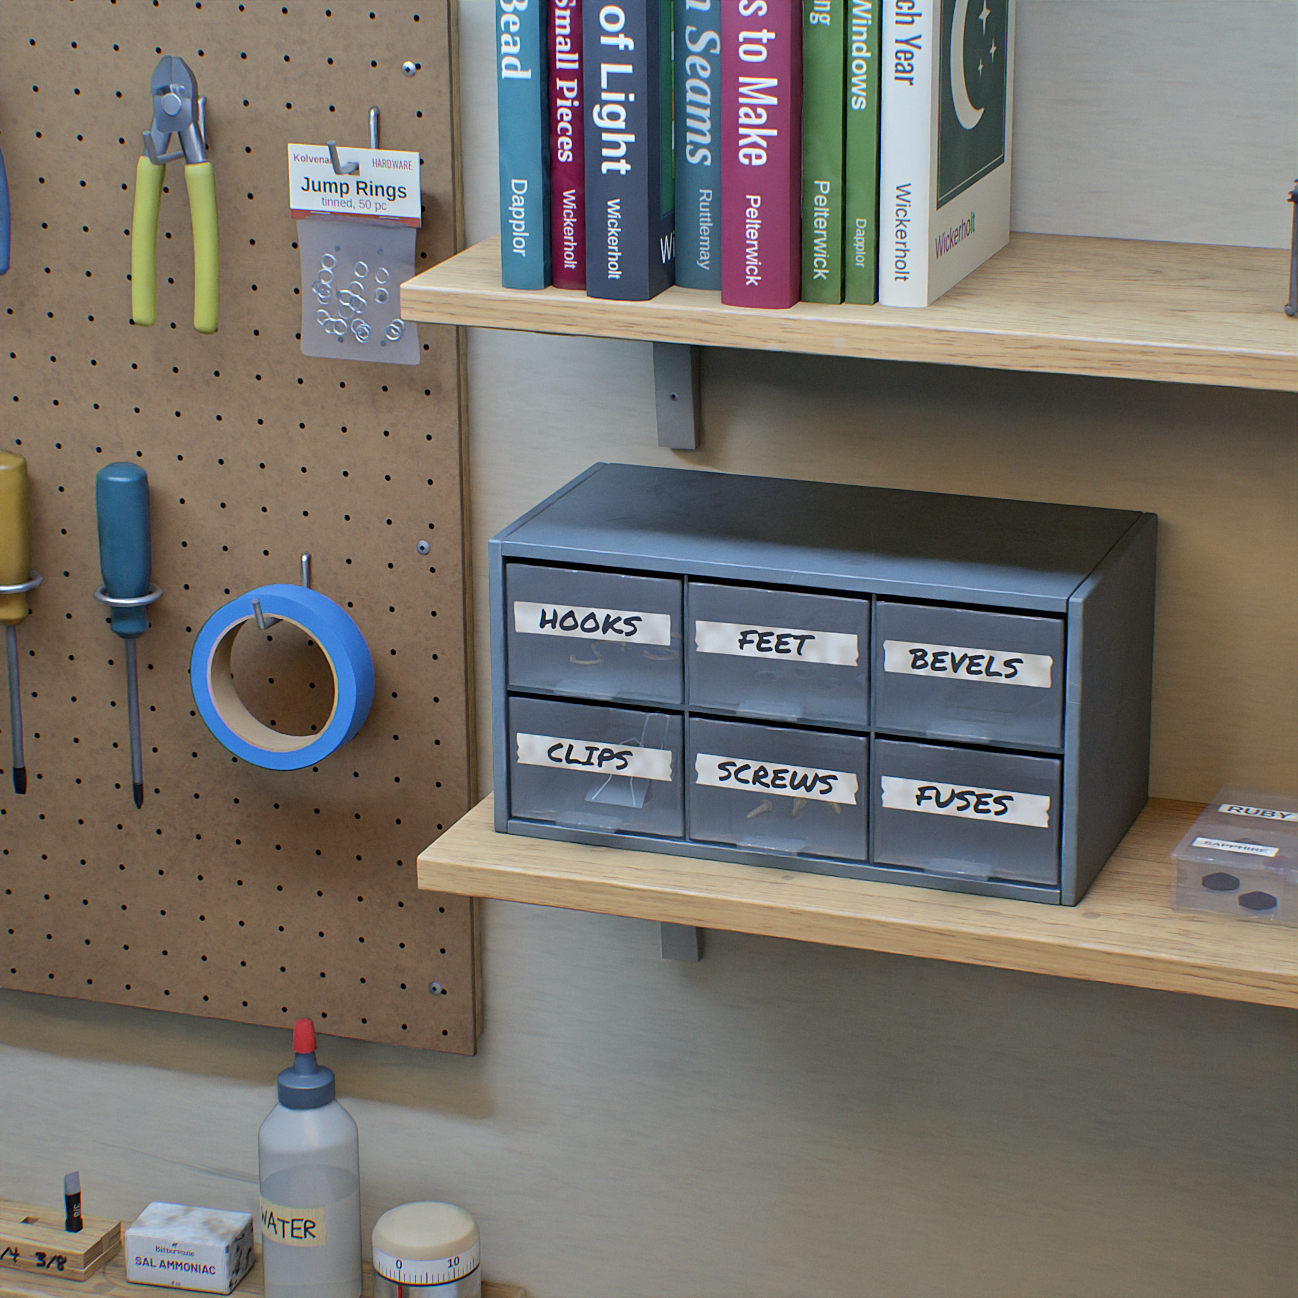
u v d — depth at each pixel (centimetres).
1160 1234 211.6
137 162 210.7
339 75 204.9
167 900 224.7
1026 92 194.8
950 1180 215.2
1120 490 199.4
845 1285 219.6
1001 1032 211.3
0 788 226.4
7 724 224.9
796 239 181.1
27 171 213.3
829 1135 217.1
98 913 226.7
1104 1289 213.9
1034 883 189.9
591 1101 221.9
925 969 211.8
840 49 178.0
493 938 220.9
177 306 212.6
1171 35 191.4
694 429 205.6
